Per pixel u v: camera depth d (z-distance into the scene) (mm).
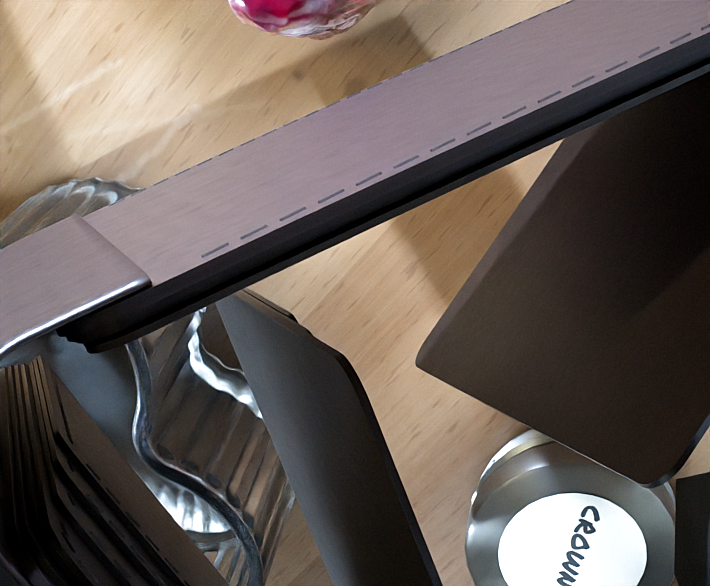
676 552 133
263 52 285
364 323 306
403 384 311
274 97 288
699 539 123
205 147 295
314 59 284
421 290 301
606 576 297
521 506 294
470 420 312
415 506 323
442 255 297
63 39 290
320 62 284
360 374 312
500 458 305
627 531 292
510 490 293
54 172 303
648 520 291
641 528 292
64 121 297
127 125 296
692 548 126
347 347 309
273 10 223
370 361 310
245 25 283
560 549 296
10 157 303
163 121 294
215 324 312
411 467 319
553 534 295
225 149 295
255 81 288
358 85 285
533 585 301
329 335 309
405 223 295
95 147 299
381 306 304
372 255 299
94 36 289
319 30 233
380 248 299
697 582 124
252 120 291
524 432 310
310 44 283
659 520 290
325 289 304
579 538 295
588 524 293
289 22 225
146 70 290
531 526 295
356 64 283
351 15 238
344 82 285
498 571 301
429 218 294
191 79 289
